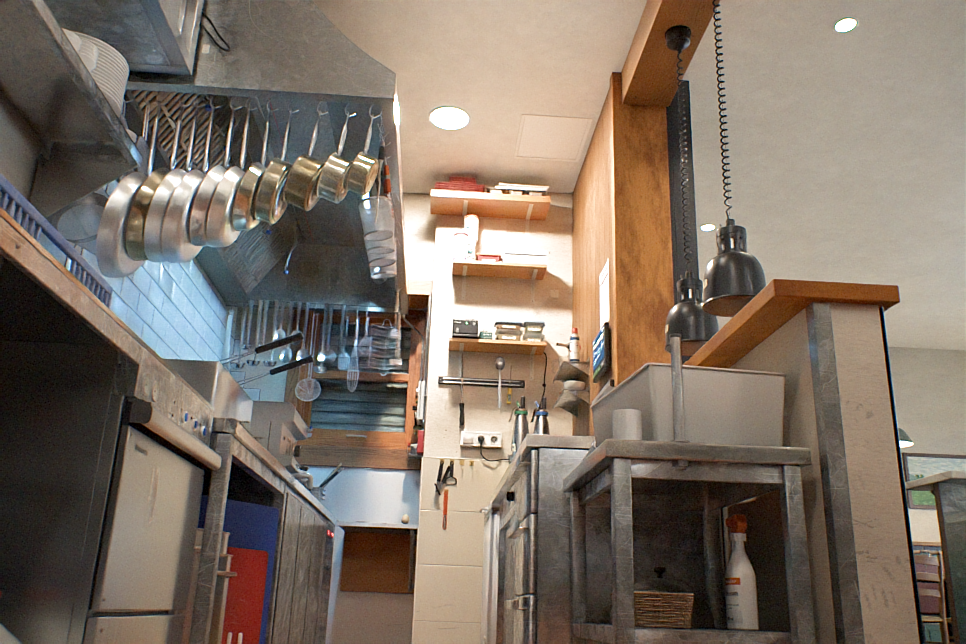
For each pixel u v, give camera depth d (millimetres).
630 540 1859
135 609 1743
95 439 1644
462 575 4542
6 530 1582
